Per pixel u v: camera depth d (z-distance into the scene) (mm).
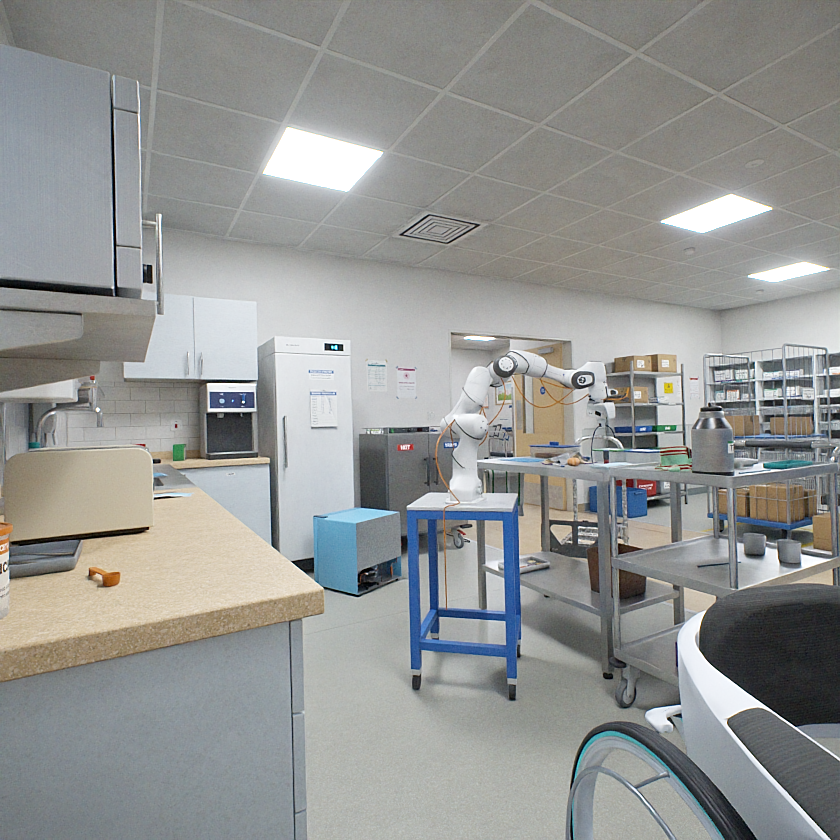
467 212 3864
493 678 2267
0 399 1518
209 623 668
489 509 2106
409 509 2187
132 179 653
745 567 1931
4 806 570
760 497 4570
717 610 933
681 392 6602
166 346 3743
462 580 3673
